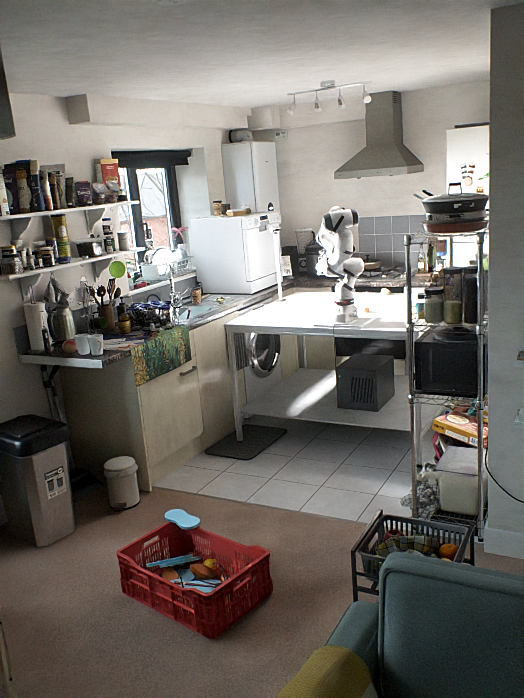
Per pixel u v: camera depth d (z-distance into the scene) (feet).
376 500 12.553
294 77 13.586
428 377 10.780
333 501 12.646
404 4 8.056
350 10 8.122
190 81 12.951
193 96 15.375
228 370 16.092
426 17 8.906
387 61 12.493
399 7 8.189
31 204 12.413
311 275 19.242
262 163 18.948
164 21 7.899
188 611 9.483
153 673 8.638
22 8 6.877
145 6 7.160
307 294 17.723
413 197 18.793
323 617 9.428
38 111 13.181
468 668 5.464
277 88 15.163
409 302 10.457
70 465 14.327
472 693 5.466
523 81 8.782
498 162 9.161
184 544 11.144
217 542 10.568
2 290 12.620
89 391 13.699
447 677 5.543
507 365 9.802
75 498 13.586
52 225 13.444
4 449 11.511
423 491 11.493
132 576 10.088
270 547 11.276
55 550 11.748
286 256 19.575
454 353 10.474
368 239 19.663
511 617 5.270
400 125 18.264
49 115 13.430
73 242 14.158
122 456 13.259
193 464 14.779
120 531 12.198
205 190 18.576
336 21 8.669
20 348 13.024
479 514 10.831
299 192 20.292
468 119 17.642
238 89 14.767
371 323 13.933
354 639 5.996
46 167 13.134
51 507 11.839
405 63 12.953
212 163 18.662
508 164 9.112
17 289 12.925
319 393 16.382
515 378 9.798
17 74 10.704
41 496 11.647
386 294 16.703
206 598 9.012
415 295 16.430
